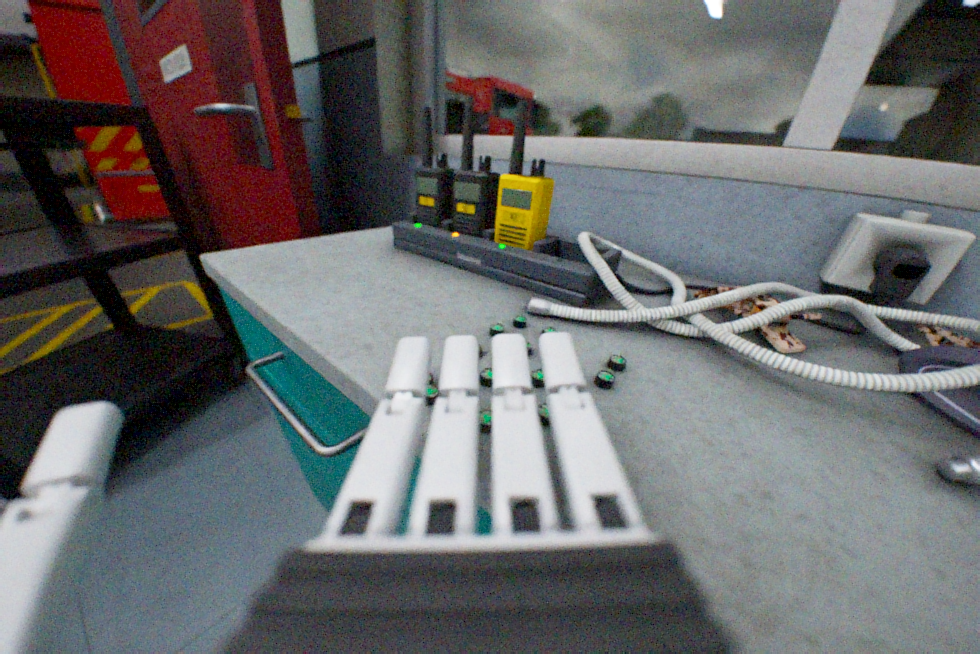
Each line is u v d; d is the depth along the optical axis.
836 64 0.340
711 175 0.463
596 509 0.075
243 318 0.394
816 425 0.182
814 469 0.153
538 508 0.076
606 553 0.053
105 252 0.717
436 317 0.283
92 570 0.601
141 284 1.941
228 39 0.505
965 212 0.271
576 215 0.529
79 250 0.732
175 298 1.794
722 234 0.412
